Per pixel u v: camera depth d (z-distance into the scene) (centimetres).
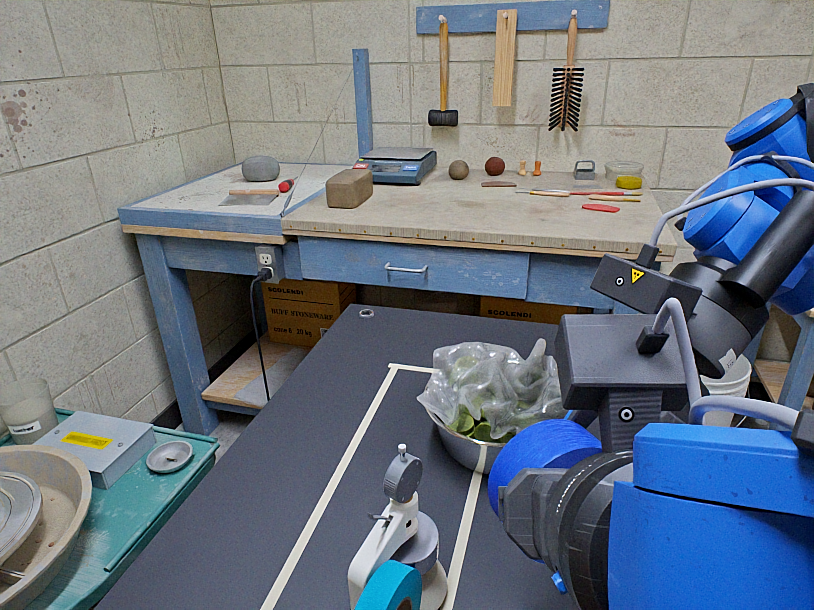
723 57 159.8
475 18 171.6
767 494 15.0
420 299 187.8
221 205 156.1
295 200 159.3
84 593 94.3
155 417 188.2
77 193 149.2
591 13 162.5
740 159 65.2
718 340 44.6
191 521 67.2
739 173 50.8
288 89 200.1
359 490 71.2
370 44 185.4
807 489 14.4
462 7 171.2
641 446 18.6
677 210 42.3
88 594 94.4
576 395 29.0
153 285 168.0
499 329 110.0
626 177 163.3
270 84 201.1
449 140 191.8
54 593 94.4
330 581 59.3
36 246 138.9
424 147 195.6
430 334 108.8
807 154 62.5
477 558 61.4
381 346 105.0
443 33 171.8
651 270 41.6
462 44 177.4
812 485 14.3
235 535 65.2
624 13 161.7
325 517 67.3
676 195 179.1
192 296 201.4
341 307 202.0
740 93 162.2
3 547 91.4
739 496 15.5
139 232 158.0
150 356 183.0
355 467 75.1
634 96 170.2
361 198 152.3
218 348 220.7
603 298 131.1
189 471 120.8
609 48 166.6
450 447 74.0
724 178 51.6
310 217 143.2
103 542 104.0
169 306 169.9
